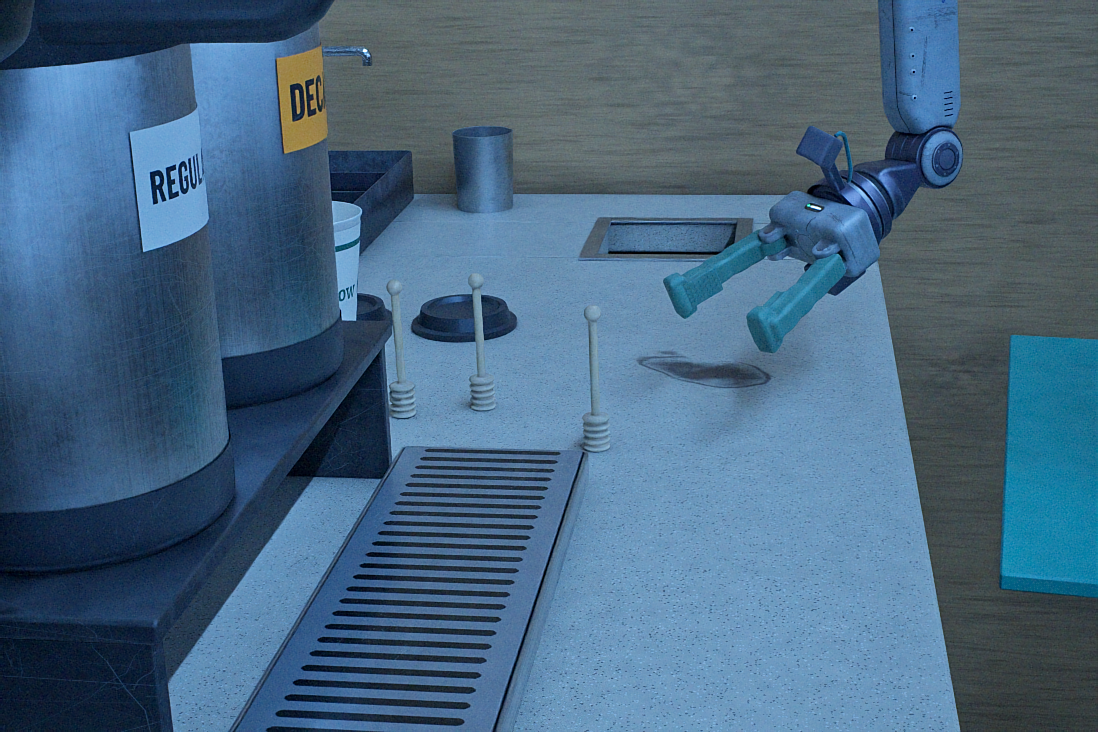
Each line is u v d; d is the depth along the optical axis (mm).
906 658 907
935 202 1972
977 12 1895
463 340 1464
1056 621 2126
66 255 729
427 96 2018
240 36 409
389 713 823
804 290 1207
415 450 1159
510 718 835
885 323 1481
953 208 1972
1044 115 1921
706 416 1271
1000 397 2039
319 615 925
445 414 1293
